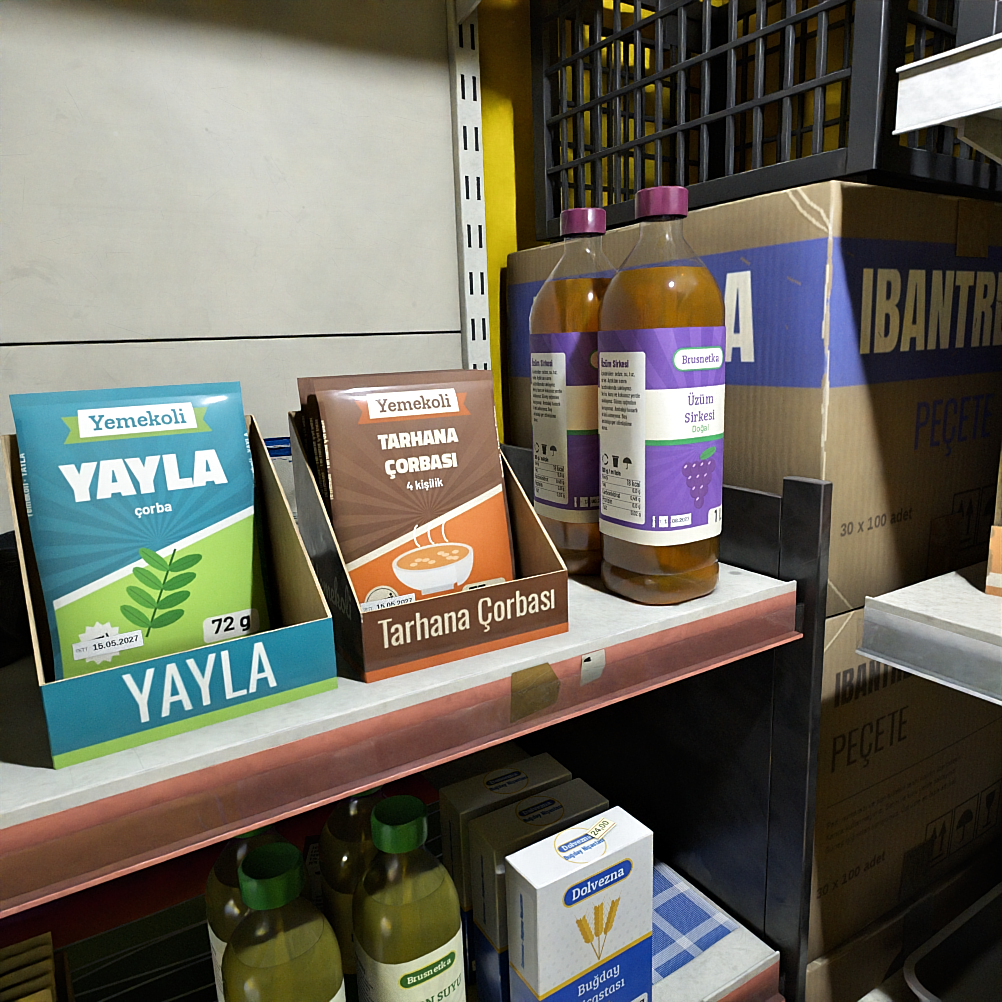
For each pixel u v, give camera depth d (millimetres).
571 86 918
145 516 423
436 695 395
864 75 530
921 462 626
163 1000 577
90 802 314
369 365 803
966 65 430
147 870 723
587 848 512
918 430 616
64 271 648
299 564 425
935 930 759
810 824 573
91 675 335
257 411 750
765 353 585
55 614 402
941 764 721
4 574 457
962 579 568
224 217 707
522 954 503
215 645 363
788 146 590
